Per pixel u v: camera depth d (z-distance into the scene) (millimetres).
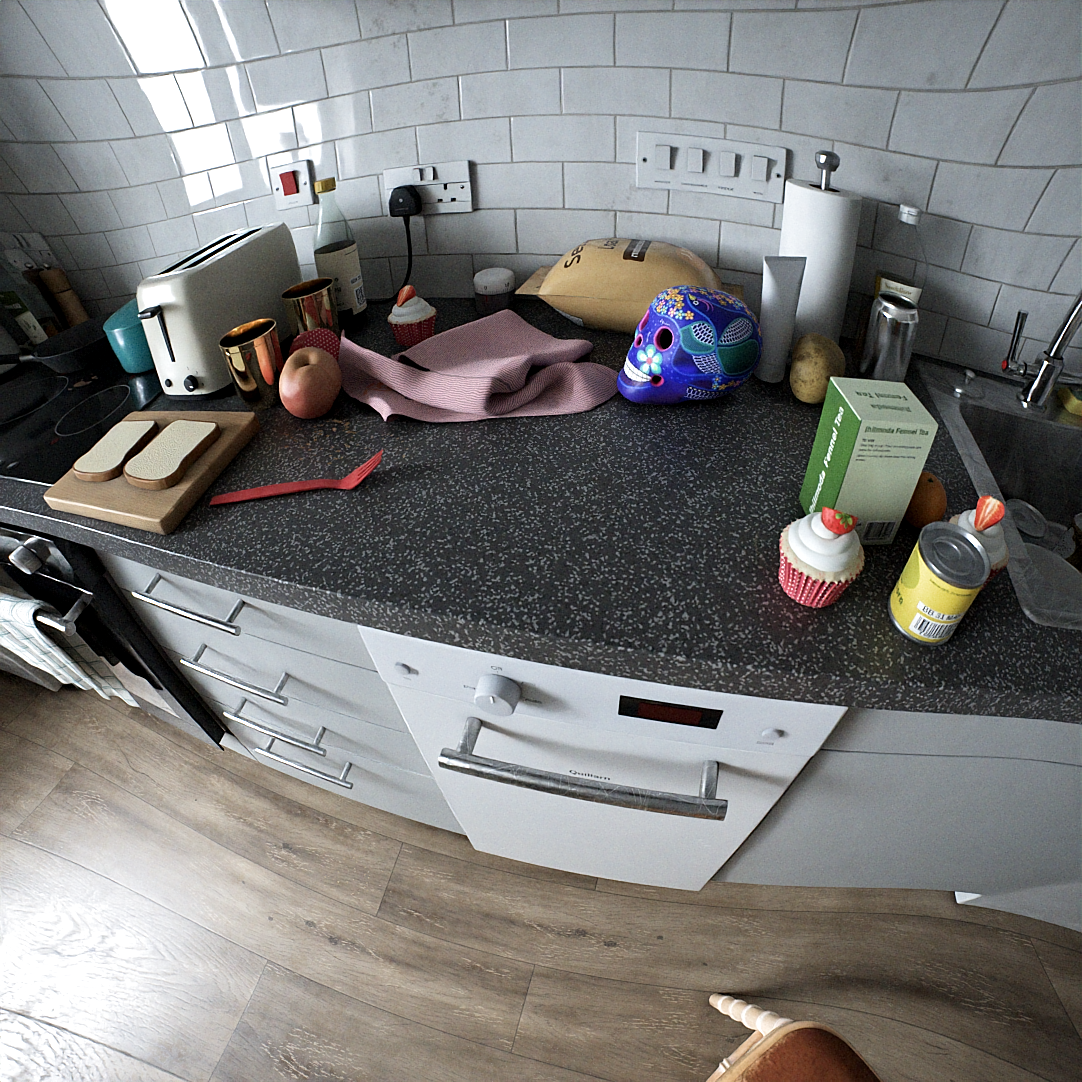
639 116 641
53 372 889
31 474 603
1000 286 642
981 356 724
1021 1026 784
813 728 464
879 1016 795
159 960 876
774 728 475
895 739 485
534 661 441
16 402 792
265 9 606
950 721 449
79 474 546
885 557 457
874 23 494
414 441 596
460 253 846
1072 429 623
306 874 1045
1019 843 620
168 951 887
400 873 1068
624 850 813
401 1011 839
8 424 726
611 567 461
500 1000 865
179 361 656
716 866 801
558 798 703
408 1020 827
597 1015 840
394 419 625
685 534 485
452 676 533
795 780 576
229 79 675
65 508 535
